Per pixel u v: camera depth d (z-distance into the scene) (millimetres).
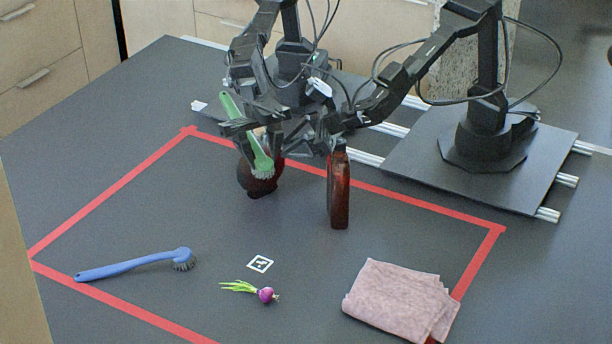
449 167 1959
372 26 3004
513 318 1596
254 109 1613
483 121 1949
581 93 3984
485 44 1813
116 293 1661
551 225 1823
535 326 1578
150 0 3505
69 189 1945
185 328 1581
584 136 3679
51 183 1965
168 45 2539
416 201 1896
